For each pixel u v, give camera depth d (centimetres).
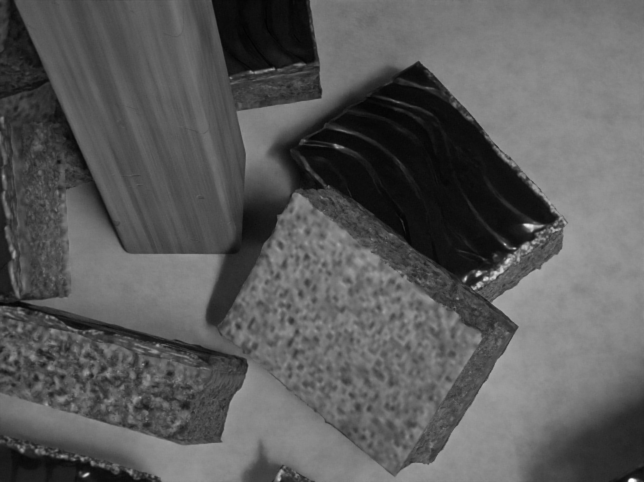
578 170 59.5
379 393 52.4
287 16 59.3
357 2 63.0
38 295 52.8
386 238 53.6
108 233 59.6
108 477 52.9
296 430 56.1
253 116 61.2
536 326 57.2
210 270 58.7
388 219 56.0
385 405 52.3
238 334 54.9
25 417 56.9
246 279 54.5
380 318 52.0
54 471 53.0
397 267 51.8
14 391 51.0
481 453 55.4
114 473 53.0
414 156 56.8
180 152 50.8
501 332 52.0
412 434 51.9
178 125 49.0
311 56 58.5
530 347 56.8
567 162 59.7
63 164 54.1
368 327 52.3
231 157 55.5
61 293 53.9
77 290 58.7
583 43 61.7
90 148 50.7
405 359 51.7
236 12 59.4
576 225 58.6
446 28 62.3
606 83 60.9
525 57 61.6
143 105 47.8
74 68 45.8
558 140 60.1
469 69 61.5
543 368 56.5
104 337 50.7
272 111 61.3
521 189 56.3
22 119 56.2
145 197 54.1
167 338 57.8
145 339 51.5
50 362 50.9
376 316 52.1
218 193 53.7
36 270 52.8
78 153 55.9
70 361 50.9
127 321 58.1
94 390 50.6
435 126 57.3
